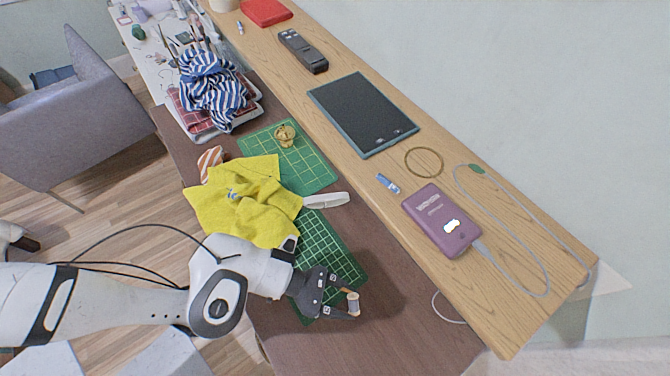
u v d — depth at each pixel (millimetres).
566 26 289
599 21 266
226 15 677
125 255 1646
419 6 422
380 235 848
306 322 712
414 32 453
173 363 1357
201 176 941
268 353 675
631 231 330
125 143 1684
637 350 368
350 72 572
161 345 1396
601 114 300
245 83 1102
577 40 287
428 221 376
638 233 325
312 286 562
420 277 784
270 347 682
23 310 355
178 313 527
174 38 1566
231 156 994
